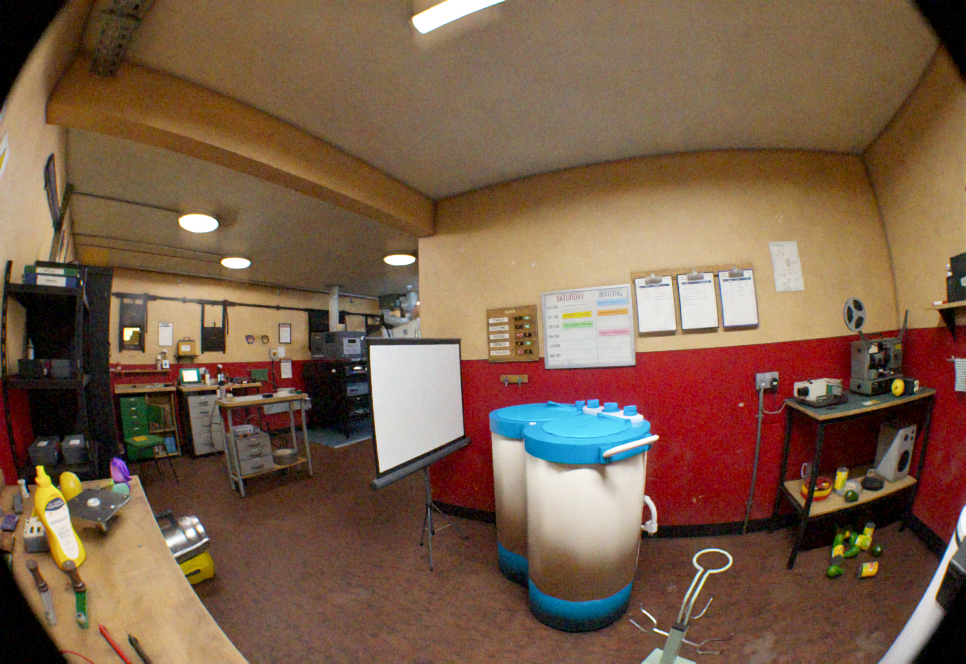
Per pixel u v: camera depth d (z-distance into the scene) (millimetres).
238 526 1718
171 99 666
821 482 1038
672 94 1171
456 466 2300
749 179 1492
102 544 222
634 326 1822
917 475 549
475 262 2274
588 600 1018
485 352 2224
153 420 2115
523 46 981
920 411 682
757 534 1351
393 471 1559
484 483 2201
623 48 939
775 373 1412
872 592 374
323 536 1845
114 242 1722
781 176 1386
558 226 2029
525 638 1019
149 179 1203
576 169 1978
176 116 715
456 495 2296
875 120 667
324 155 1485
